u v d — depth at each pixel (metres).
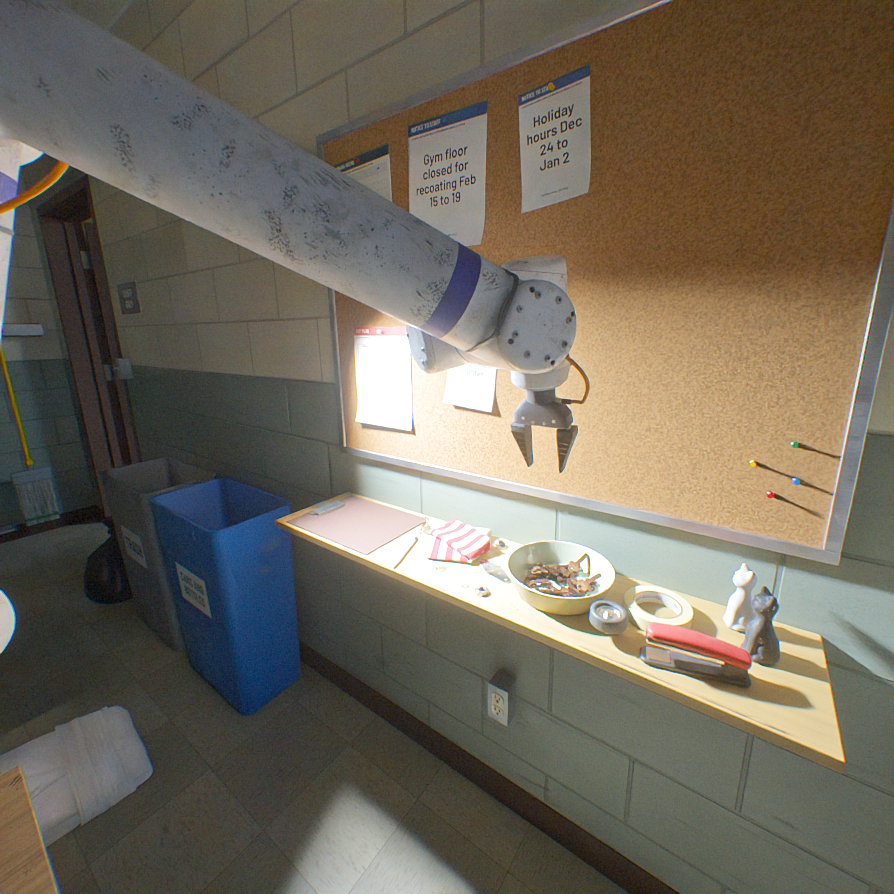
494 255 0.903
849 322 0.605
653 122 0.694
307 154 0.347
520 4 0.788
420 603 1.276
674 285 0.721
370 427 1.235
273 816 1.204
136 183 0.314
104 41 0.282
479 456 1.028
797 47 0.582
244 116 0.326
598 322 0.806
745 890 0.866
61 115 0.279
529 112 0.803
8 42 0.257
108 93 0.279
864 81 0.552
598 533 0.901
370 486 1.305
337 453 1.369
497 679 1.118
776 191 0.623
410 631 1.329
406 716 1.422
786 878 0.815
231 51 1.288
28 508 2.791
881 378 0.606
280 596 1.549
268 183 0.324
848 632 0.685
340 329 1.228
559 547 0.928
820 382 0.636
